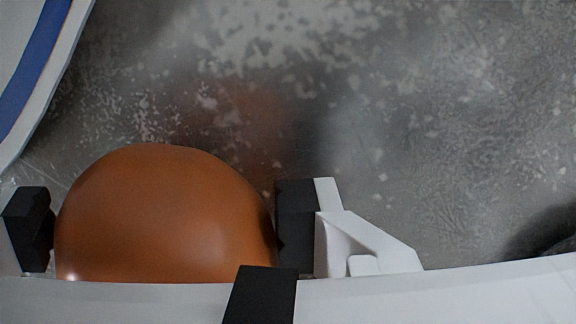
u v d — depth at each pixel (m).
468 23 0.121
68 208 0.096
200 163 0.108
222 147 0.135
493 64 0.125
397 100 0.130
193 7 0.116
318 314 0.068
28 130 0.112
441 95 0.129
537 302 0.073
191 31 0.119
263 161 0.137
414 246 0.151
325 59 0.124
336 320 0.067
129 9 0.115
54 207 0.143
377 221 0.146
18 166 0.135
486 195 0.143
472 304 0.072
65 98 0.126
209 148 0.135
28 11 0.100
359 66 0.125
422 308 0.070
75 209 0.094
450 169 0.139
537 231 0.150
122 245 0.091
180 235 0.096
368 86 0.128
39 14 0.100
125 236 0.092
